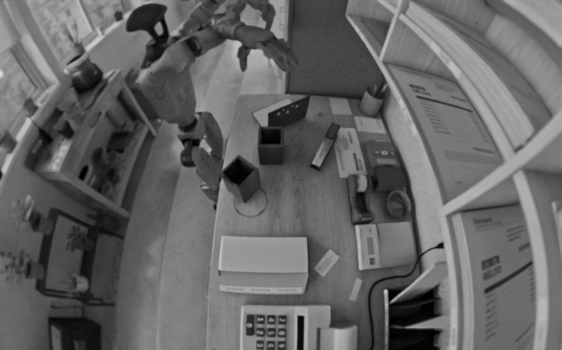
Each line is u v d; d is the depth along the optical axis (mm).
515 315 105
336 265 516
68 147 786
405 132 635
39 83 745
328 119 759
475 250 157
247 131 725
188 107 723
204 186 1136
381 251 505
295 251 519
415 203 576
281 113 652
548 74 96
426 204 518
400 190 611
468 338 115
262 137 643
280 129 609
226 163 662
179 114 697
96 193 1051
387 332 400
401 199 601
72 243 826
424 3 213
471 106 302
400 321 398
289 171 650
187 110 722
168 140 1789
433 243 466
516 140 100
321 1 486
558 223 63
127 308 1081
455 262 169
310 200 605
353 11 480
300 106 680
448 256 180
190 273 1256
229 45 2660
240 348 388
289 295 479
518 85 118
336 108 789
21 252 484
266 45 418
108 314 1028
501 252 151
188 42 410
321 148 638
